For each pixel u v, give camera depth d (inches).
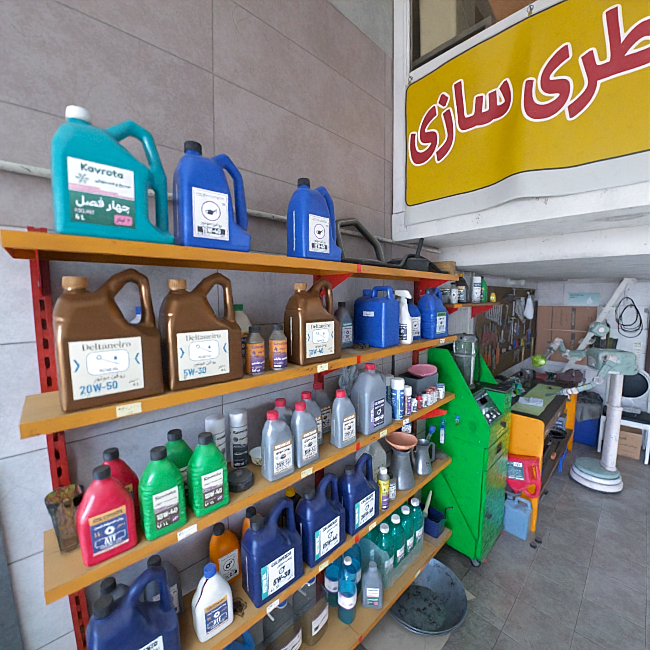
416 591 71.65
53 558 26.81
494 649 59.22
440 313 67.69
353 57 57.95
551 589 71.76
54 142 23.07
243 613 38.30
